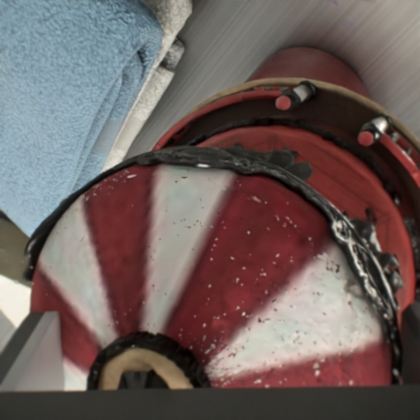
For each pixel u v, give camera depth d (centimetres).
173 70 54.5
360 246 18.8
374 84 49.2
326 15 48.3
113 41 45.5
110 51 45.7
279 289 18.1
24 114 50.6
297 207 18.6
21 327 19.2
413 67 47.4
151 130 60.2
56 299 20.5
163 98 58.0
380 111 26.1
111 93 48.1
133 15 45.6
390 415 12.6
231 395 13.3
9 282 69.7
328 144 24.7
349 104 26.4
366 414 12.7
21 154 53.4
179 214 18.9
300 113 27.1
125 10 45.6
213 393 13.4
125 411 13.1
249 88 27.6
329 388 13.4
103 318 19.1
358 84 49.0
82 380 19.8
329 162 24.7
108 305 19.1
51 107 48.6
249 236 18.3
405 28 46.3
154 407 13.1
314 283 18.1
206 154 19.6
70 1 45.6
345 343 18.1
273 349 18.0
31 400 13.5
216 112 28.2
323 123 26.7
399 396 13.1
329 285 18.1
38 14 46.1
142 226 19.2
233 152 19.9
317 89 26.7
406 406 12.8
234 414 12.9
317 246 18.2
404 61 47.5
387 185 24.3
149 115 57.7
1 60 48.2
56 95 47.7
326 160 24.8
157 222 19.0
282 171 19.5
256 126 25.6
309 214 18.6
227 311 18.0
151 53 48.5
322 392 13.3
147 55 48.7
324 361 18.1
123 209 19.6
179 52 54.2
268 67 49.0
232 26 51.9
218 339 18.0
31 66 47.3
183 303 18.2
